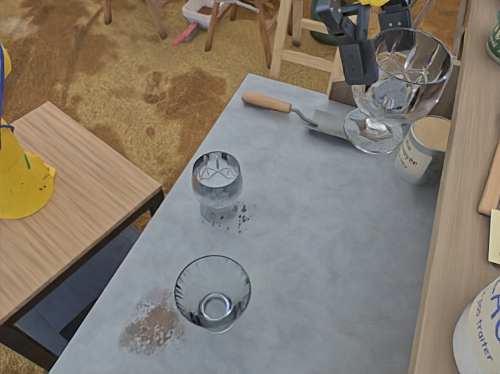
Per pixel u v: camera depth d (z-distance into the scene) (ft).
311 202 2.468
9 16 8.296
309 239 2.315
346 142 2.768
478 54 1.653
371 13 8.543
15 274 2.817
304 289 2.136
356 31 1.133
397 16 1.341
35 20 8.222
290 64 7.477
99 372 1.881
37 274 2.819
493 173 1.250
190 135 6.374
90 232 3.024
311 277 2.177
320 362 1.920
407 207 2.455
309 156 2.688
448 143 1.404
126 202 3.188
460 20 5.484
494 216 1.154
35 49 7.646
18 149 2.837
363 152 2.715
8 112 6.627
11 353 4.404
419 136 2.360
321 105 2.985
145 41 7.844
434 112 2.747
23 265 2.858
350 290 2.136
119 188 3.269
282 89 3.086
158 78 7.189
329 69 6.542
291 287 2.141
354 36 1.134
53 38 7.863
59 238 2.990
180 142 6.283
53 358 3.388
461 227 1.161
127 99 6.852
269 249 2.273
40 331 4.070
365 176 2.594
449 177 1.269
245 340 1.976
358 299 2.107
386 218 2.406
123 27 8.116
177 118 6.596
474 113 1.444
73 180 3.311
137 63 7.435
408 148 2.431
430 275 1.074
